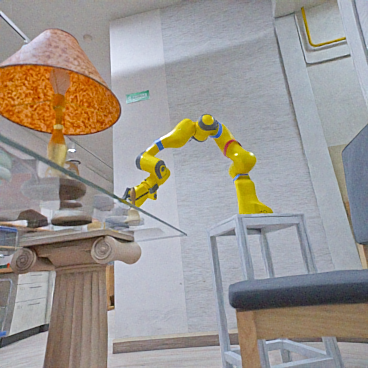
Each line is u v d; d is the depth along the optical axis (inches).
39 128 37.62
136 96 118.40
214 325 87.84
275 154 99.66
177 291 92.82
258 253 91.28
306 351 55.90
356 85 101.19
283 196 94.93
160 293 93.70
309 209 92.16
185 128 64.35
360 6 51.56
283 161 98.38
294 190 94.81
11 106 34.51
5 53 147.87
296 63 107.44
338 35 108.15
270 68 109.92
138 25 129.47
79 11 128.47
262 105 106.10
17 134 197.91
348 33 54.51
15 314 146.35
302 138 98.62
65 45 31.66
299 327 22.84
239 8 120.98
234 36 117.49
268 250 68.52
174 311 91.26
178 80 116.79
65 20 132.08
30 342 138.00
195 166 104.32
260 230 69.72
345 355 70.30
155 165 59.81
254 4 119.99
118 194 107.18
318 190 92.57
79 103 38.84
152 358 80.27
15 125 197.63
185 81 115.98
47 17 130.51
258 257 90.94
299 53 108.40
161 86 117.60
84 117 39.13
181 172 104.73
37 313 159.48
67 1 124.29
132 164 109.75
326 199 91.30
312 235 89.75
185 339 87.90
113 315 197.89
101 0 124.51
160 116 113.55
